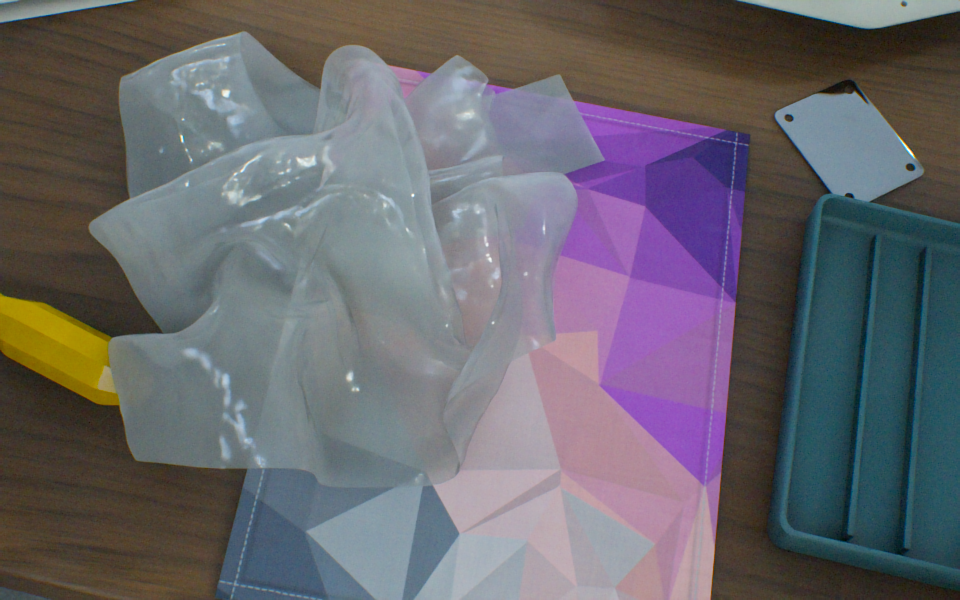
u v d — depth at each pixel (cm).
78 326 57.0
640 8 70.9
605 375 60.9
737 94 69.0
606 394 60.5
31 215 62.0
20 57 65.8
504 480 58.2
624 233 64.3
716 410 60.7
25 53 65.9
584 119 67.0
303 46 67.7
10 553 55.1
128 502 56.5
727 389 61.2
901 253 65.2
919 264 65.0
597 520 57.8
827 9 67.9
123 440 57.7
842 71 70.3
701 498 58.7
